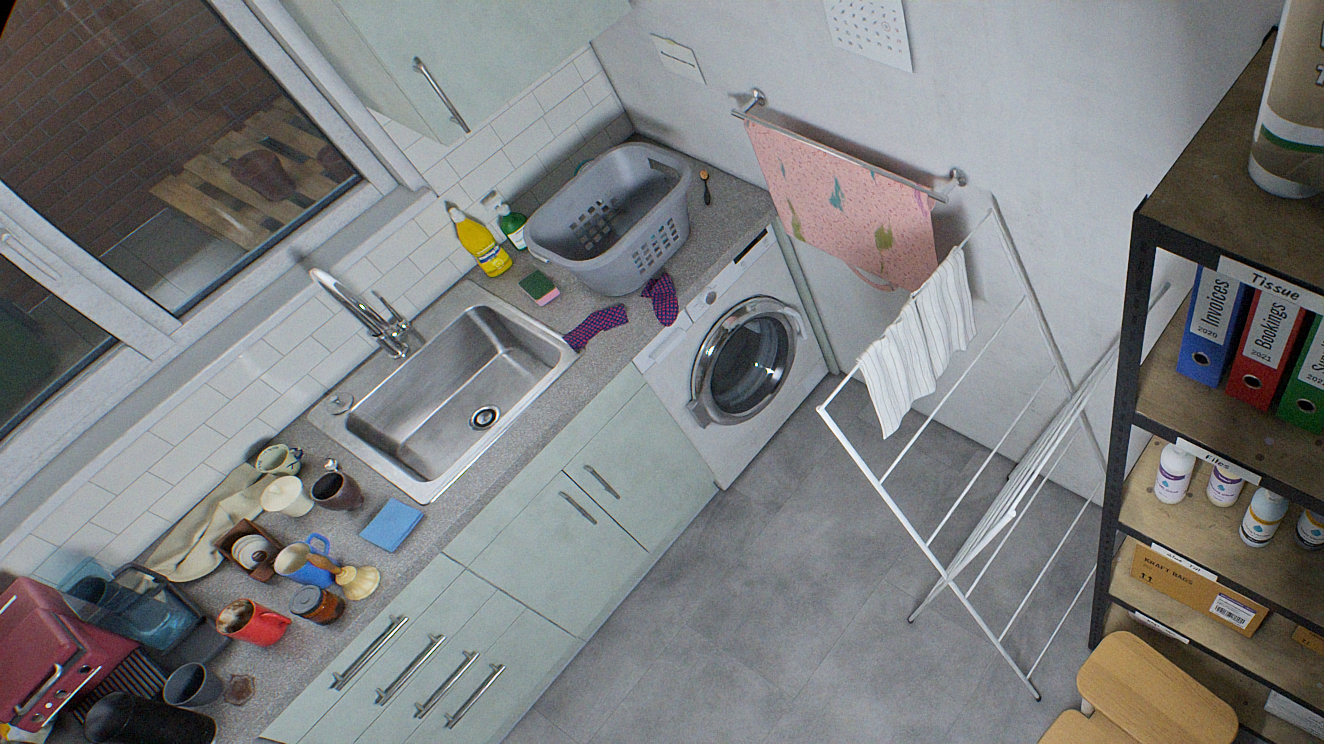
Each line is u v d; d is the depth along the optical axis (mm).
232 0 1691
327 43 1751
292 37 1767
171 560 1892
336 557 1911
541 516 2231
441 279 2293
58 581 1808
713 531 2915
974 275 2217
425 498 1978
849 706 2590
